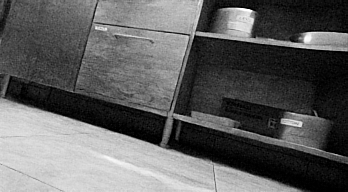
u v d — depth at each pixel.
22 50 1.457
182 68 1.146
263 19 1.547
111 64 1.249
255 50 1.156
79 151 0.622
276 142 0.992
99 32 1.293
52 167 0.442
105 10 1.295
